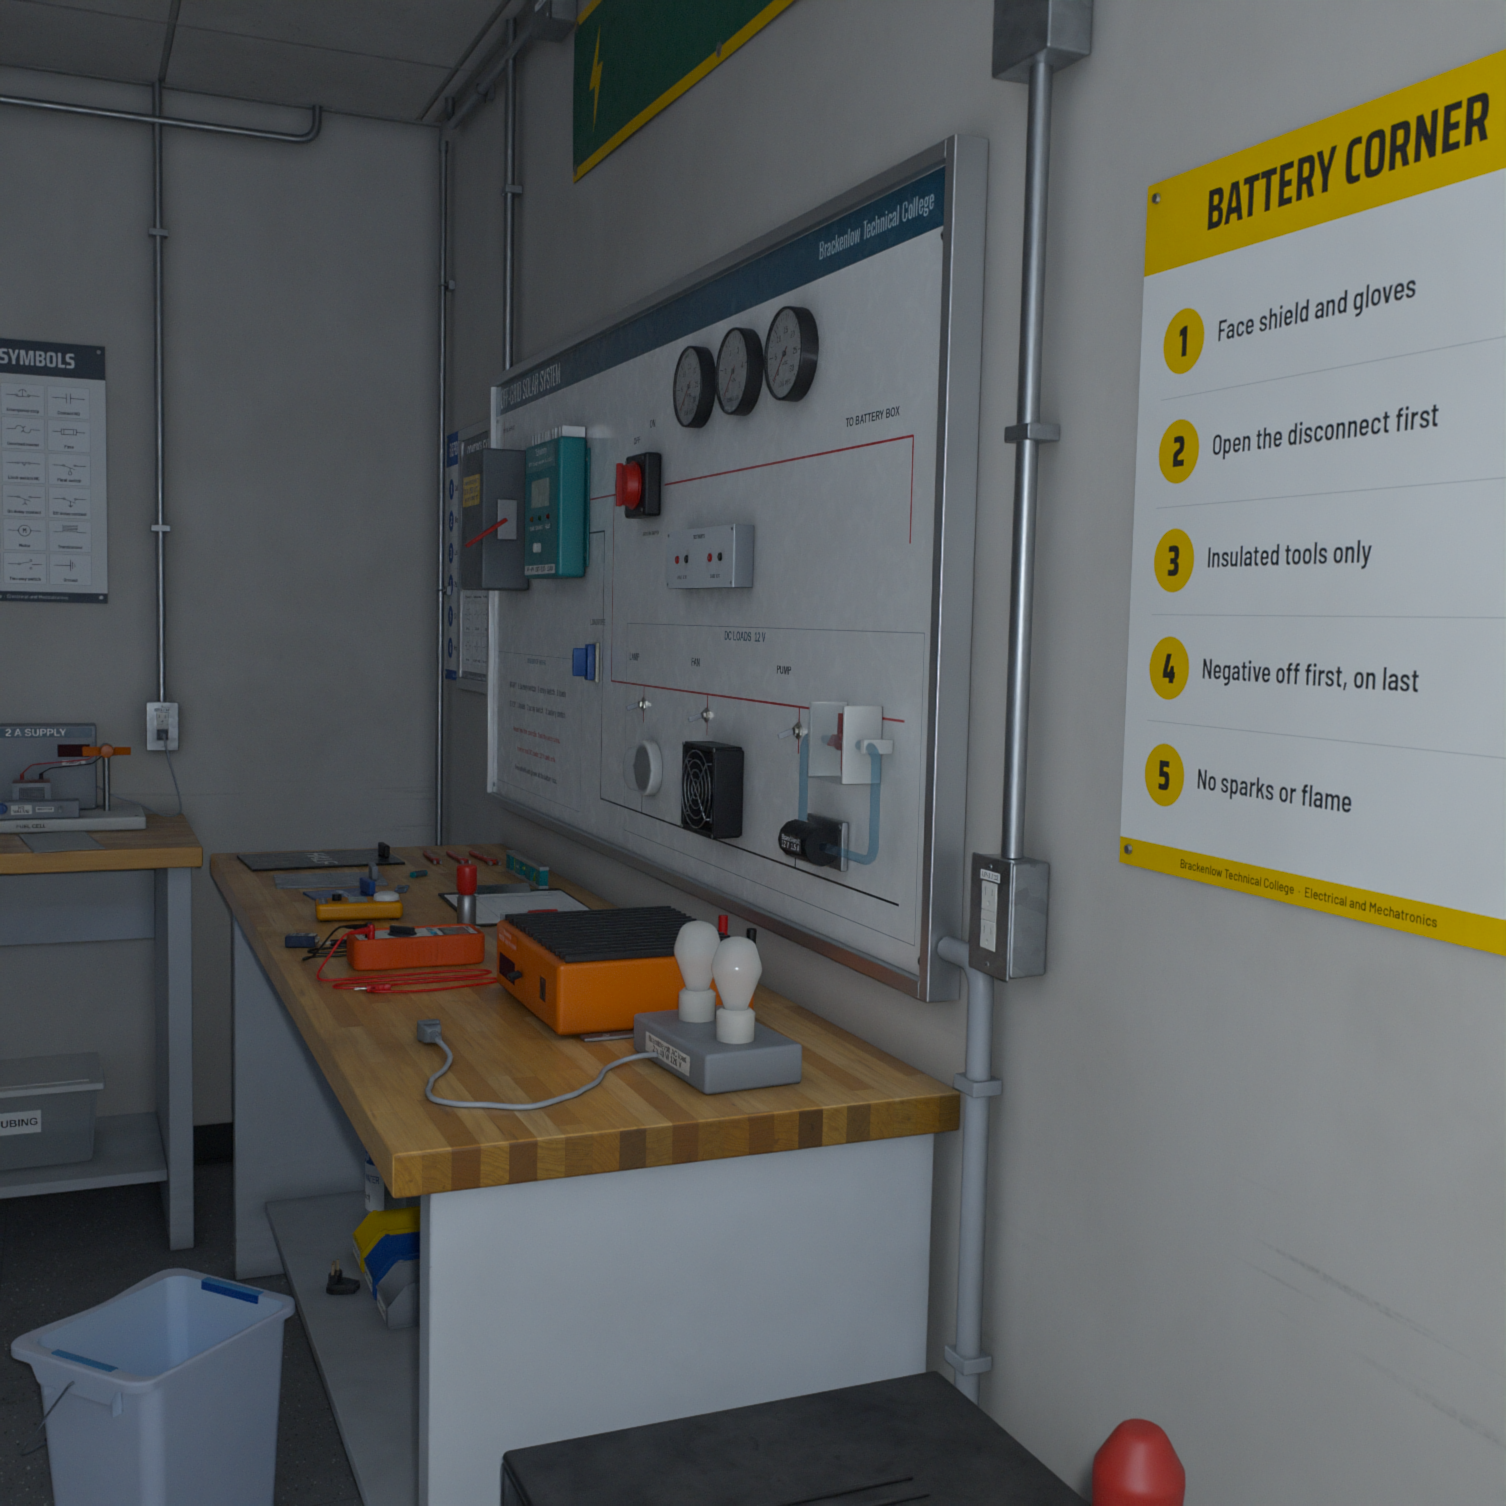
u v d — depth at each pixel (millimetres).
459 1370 1575
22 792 3645
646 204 2657
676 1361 1667
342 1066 1799
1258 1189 1319
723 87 2346
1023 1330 1647
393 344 4082
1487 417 1093
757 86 2232
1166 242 1407
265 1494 2463
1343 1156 1231
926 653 1754
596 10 2875
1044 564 1595
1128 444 1468
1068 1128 1568
